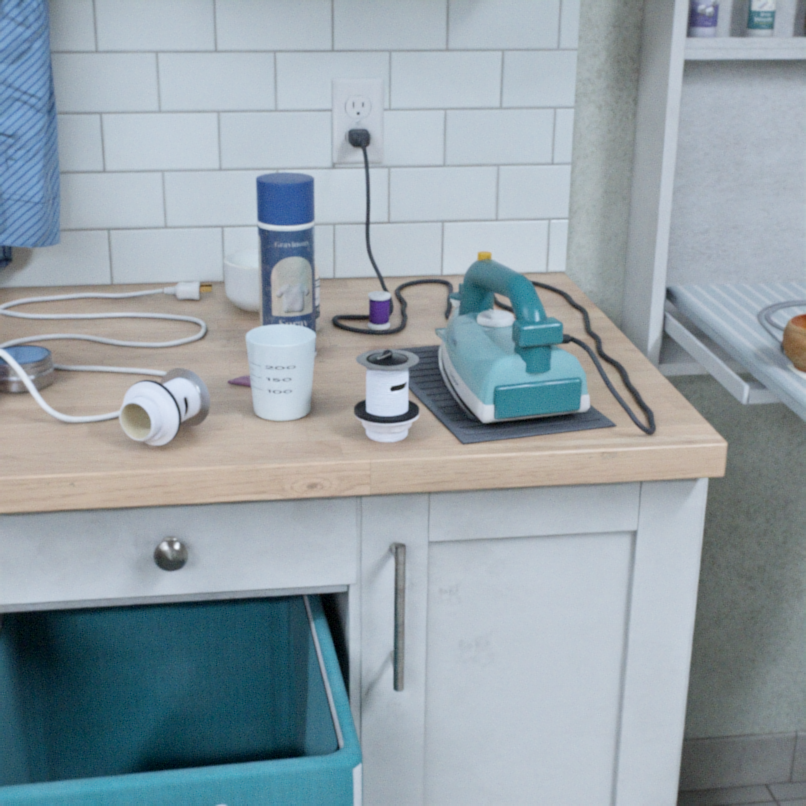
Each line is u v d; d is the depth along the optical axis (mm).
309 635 1500
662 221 1874
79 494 1324
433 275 1981
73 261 1899
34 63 1712
